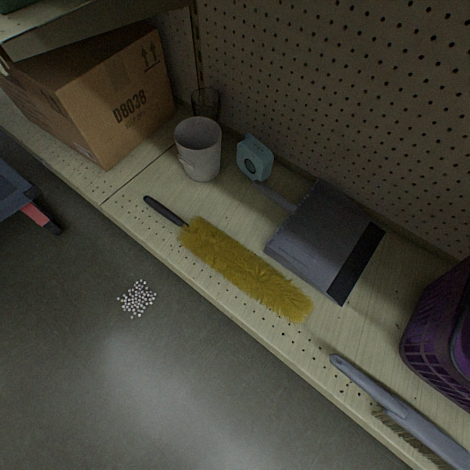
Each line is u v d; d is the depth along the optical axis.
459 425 0.476
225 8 0.515
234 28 0.534
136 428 0.588
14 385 0.621
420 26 0.357
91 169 0.723
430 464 0.450
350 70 0.453
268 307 0.512
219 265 0.555
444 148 0.448
